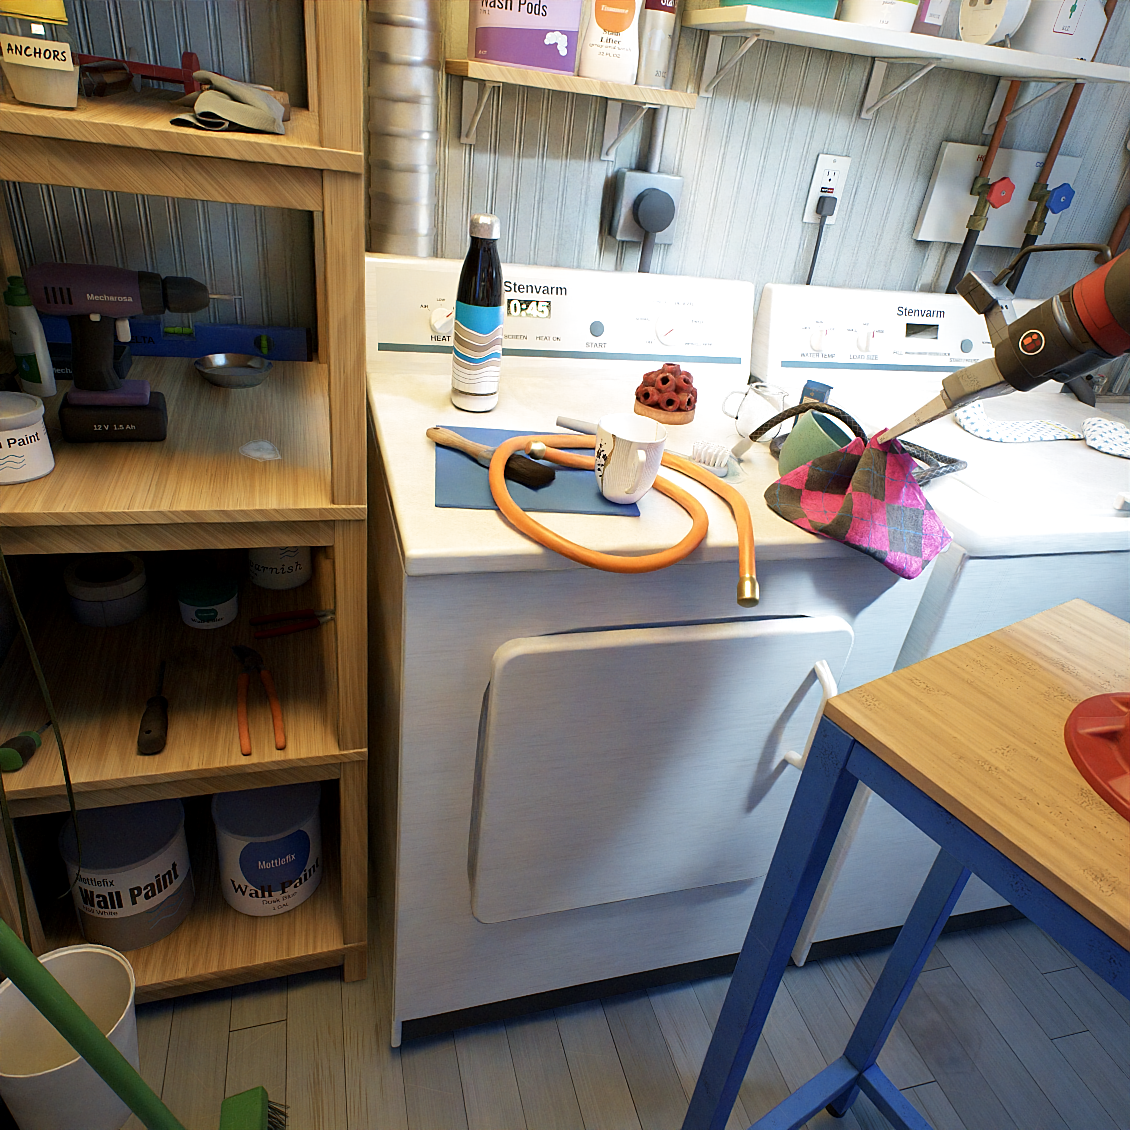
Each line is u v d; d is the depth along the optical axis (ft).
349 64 2.456
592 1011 4.637
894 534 3.292
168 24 3.847
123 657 4.149
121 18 3.794
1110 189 5.677
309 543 3.210
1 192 3.952
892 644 3.714
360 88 2.494
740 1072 2.975
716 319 4.792
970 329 5.295
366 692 3.637
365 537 3.250
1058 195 5.218
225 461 3.360
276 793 4.491
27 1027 3.834
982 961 5.243
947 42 4.120
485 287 3.670
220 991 4.495
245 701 3.908
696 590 3.229
